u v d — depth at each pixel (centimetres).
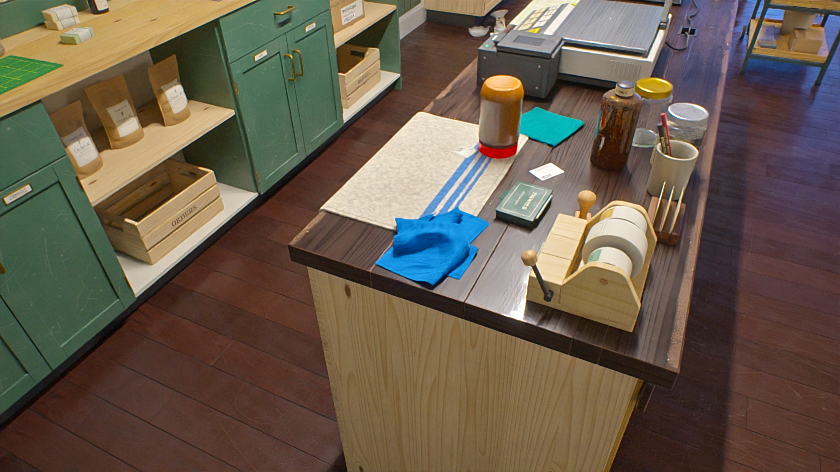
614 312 81.0
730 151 292.5
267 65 235.8
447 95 143.0
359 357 110.9
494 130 114.4
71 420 178.0
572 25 146.3
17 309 164.8
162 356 196.9
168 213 216.7
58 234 170.9
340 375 118.5
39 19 189.2
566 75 143.9
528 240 98.4
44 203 164.4
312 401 181.4
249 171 246.2
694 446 166.6
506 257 95.1
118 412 179.9
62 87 158.4
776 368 187.4
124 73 222.0
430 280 89.6
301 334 203.2
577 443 96.0
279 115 251.9
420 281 91.1
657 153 103.7
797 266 224.9
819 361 189.2
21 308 165.8
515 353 89.4
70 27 188.5
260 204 265.4
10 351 167.0
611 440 91.5
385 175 114.5
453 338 94.1
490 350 91.7
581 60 139.8
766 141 299.4
